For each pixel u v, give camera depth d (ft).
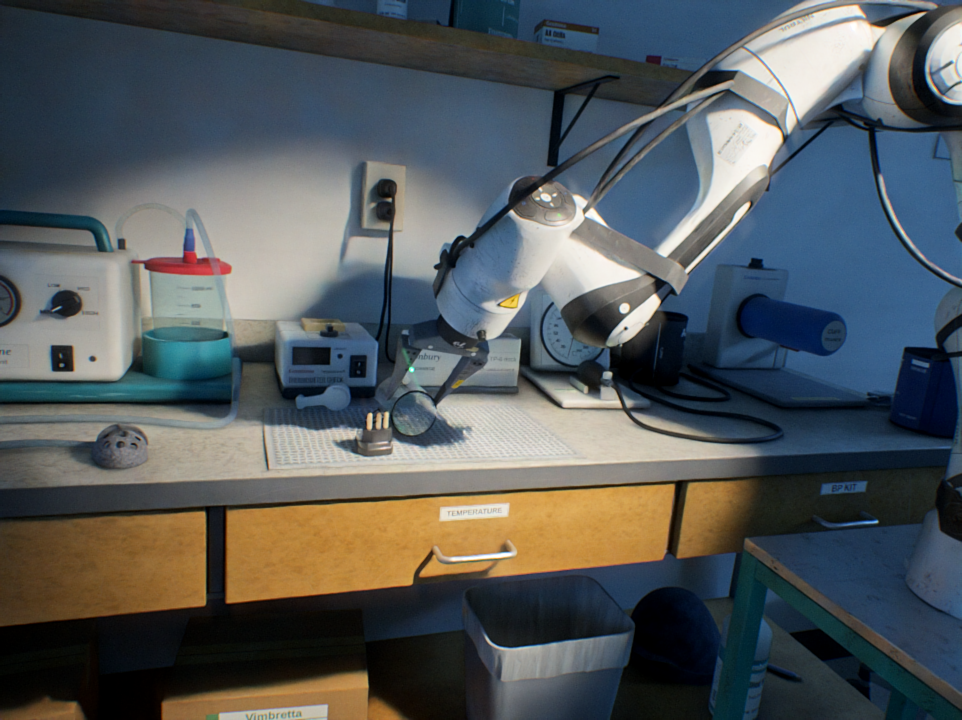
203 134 3.861
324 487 2.594
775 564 3.003
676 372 4.502
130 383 3.155
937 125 2.218
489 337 2.580
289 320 4.207
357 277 4.319
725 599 5.790
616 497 3.078
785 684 4.767
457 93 4.259
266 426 3.021
